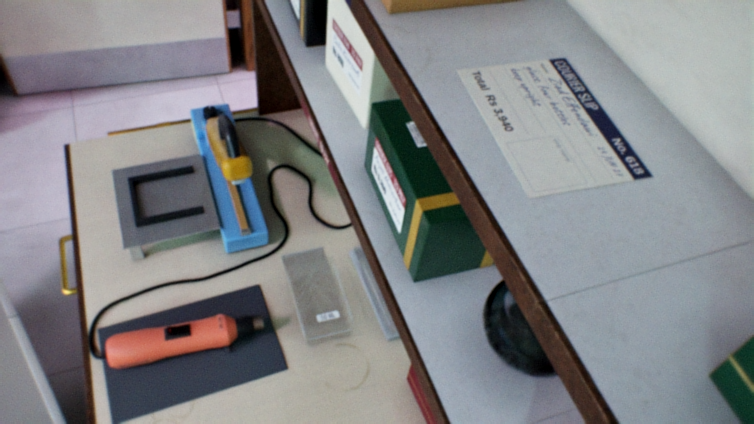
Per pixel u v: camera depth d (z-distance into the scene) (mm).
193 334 994
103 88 2735
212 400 983
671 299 417
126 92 2730
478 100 528
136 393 978
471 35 588
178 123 1436
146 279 1111
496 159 487
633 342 394
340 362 1041
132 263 1129
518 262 426
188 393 984
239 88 2806
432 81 540
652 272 430
